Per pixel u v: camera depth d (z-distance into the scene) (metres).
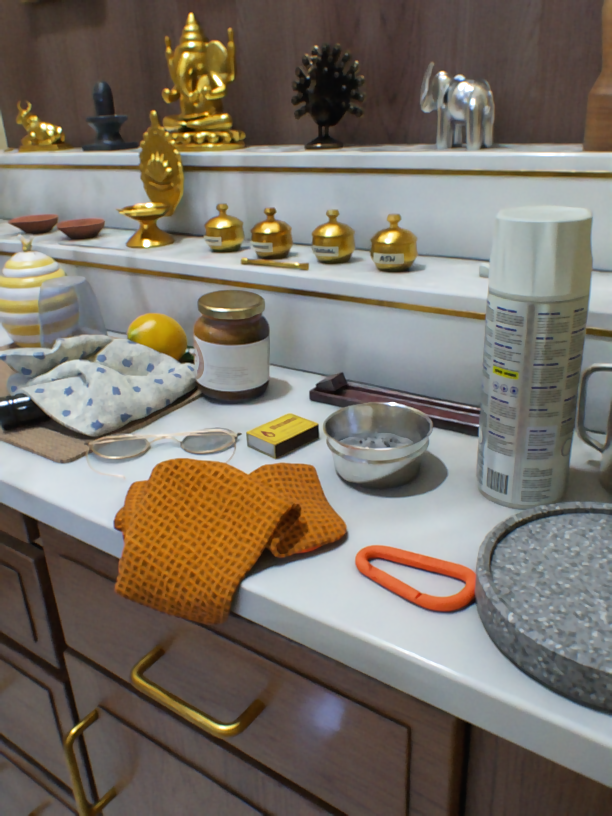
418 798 0.434
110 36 1.093
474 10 0.773
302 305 0.740
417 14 0.811
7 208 1.203
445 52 0.808
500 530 0.430
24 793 0.884
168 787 0.629
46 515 0.557
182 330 0.786
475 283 0.659
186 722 0.583
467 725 0.468
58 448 0.616
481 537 0.471
